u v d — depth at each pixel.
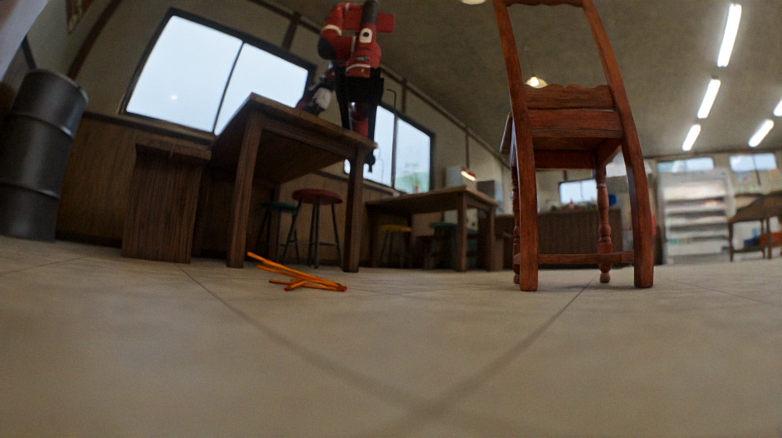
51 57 0.531
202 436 0.054
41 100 0.413
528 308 0.345
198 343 0.133
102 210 1.202
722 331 0.108
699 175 3.511
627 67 2.592
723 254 3.007
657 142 4.292
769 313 0.091
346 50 1.155
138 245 0.719
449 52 3.112
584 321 0.236
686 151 4.146
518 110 0.646
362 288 0.599
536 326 0.235
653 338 0.143
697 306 0.208
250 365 0.119
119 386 0.059
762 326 0.079
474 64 3.299
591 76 3.026
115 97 1.202
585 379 0.105
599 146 0.769
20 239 0.381
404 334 0.216
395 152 3.585
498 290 0.626
